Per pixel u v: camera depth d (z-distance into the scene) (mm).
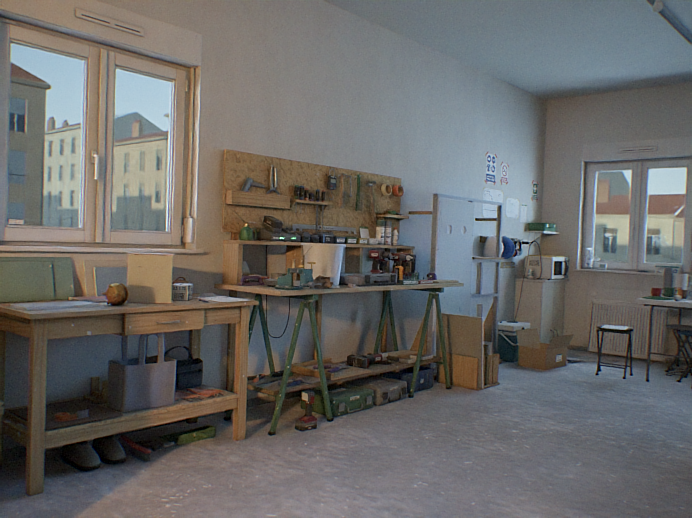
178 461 3290
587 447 3777
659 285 6838
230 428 3890
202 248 4049
